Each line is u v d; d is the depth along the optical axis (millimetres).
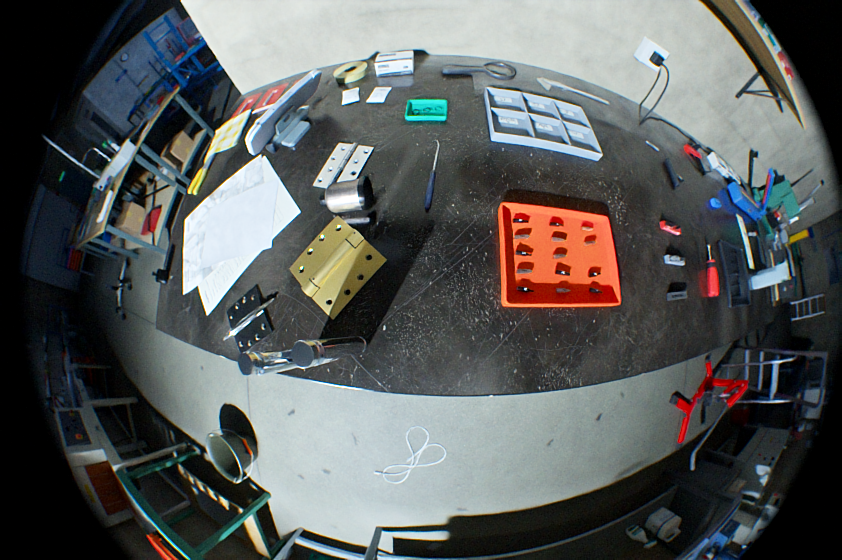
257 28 264
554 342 297
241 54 323
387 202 346
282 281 320
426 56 455
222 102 1691
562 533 747
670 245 330
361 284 315
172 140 1032
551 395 998
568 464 894
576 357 291
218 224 346
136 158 612
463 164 361
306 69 461
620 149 383
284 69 438
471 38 402
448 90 412
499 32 371
